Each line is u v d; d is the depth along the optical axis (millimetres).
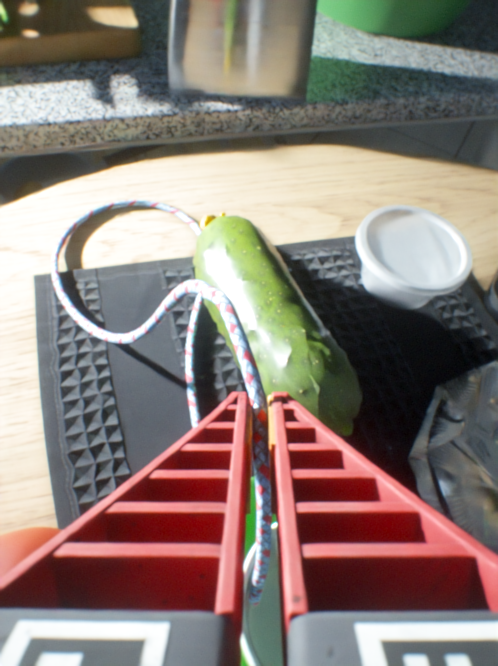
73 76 392
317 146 407
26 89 377
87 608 78
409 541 87
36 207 338
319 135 1709
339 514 86
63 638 60
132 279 309
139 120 375
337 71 437
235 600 67
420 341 306
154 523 87
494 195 397
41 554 75
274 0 346
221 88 391
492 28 519
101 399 264
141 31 440
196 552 76
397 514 86
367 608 77
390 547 76
